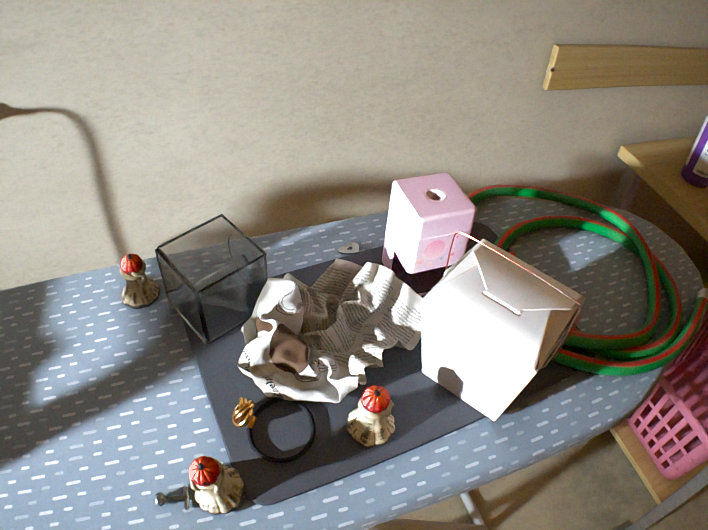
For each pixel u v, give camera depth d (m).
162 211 0.752
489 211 0.695
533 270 0.456
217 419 0.461
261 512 0.407
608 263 0.636
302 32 0.638
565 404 0.490
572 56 0.783
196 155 0.709
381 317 0.550
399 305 0.543
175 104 0.647
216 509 0.398
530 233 0.668
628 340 0.509
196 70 0.625
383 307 0.550
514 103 0.833
